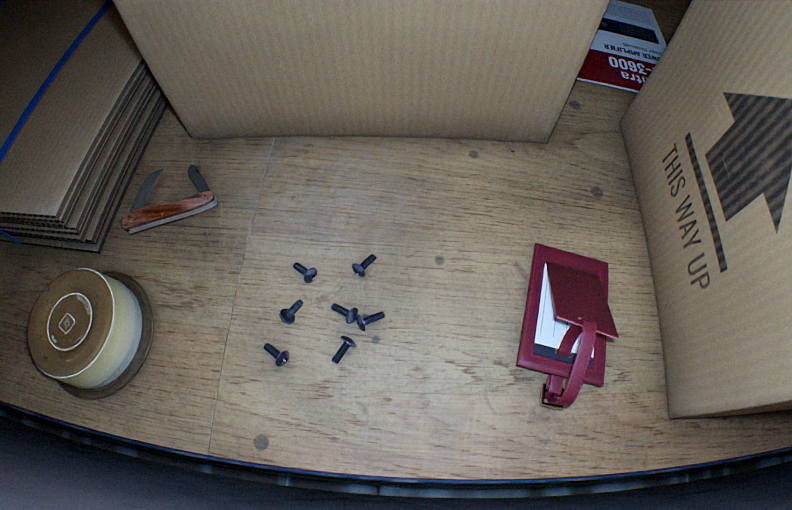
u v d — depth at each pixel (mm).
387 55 305
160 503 256
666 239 314
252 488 390
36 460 270
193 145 394
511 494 435
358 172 379
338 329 313
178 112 358
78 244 334
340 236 349
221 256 339
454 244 347
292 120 374
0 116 330
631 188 376
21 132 317
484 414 286
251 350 304
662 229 322
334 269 335
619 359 302
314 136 398
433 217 358
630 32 489
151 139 400
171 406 282
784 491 268
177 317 314
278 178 375
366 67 317
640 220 360
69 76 351
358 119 373
